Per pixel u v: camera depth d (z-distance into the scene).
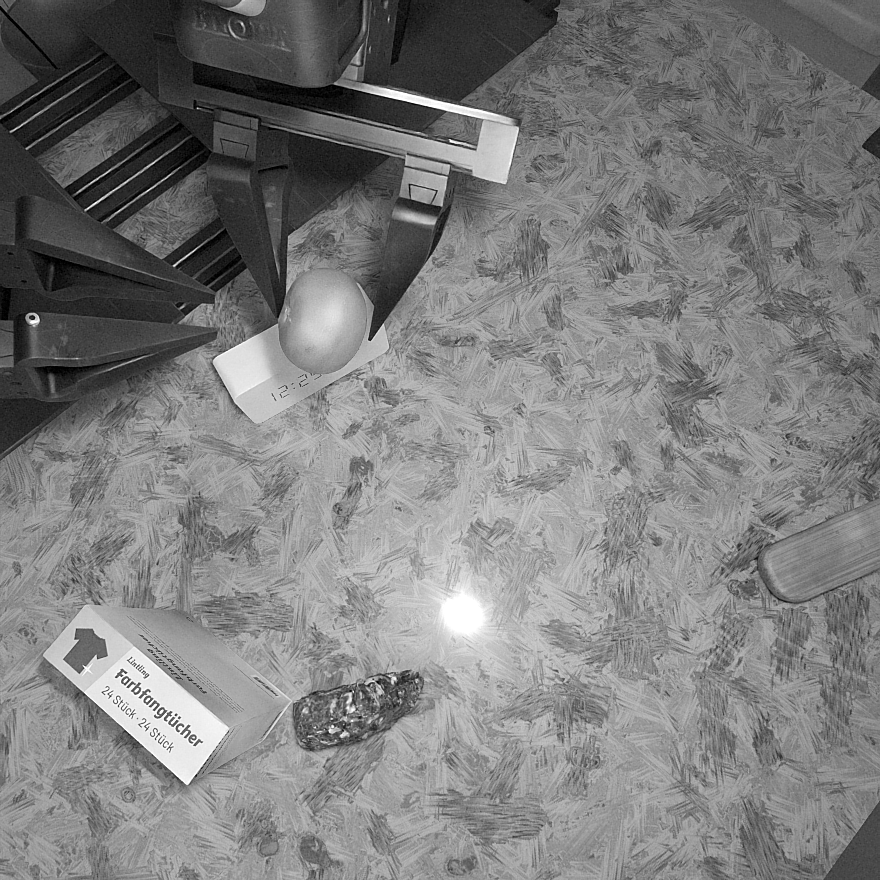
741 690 0.507
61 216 0.248
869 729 0.496
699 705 0.504
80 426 0.589
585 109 0.699
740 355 0.600
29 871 0.476
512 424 0.582
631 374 0.596
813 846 0.472
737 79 0.708
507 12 0.684
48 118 0.668
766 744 0.494
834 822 0.477
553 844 0.475
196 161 0.672
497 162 0.249
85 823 0.485
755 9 1.135
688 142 0.681
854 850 0.463
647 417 0.582
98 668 0.379
